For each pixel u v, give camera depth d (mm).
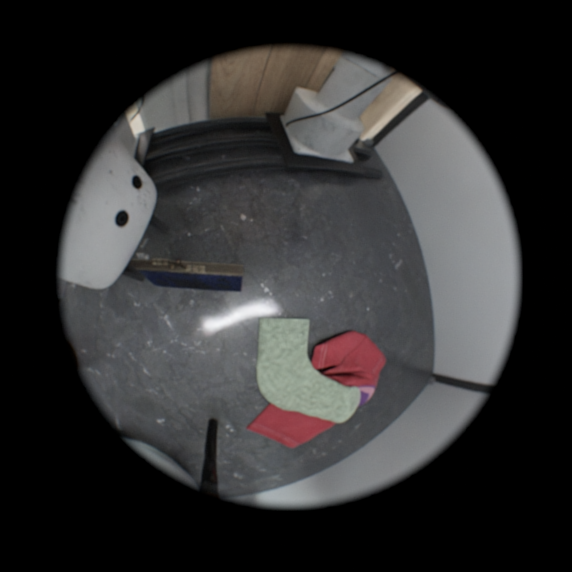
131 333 139
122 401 108
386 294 274
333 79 106
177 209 179
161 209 171
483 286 190
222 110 200
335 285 239
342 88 113
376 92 106
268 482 147
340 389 183
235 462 145
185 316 170
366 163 320
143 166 142
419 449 136
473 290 217
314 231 239
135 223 54
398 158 307
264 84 163
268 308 204
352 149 282
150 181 59
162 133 155
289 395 183
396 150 299
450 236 255
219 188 201
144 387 131
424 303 323
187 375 158
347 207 269
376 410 241
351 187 283
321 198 253
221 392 168
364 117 279
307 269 227
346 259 251
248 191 215
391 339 268
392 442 196
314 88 188
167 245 171
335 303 235
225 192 204
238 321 190
